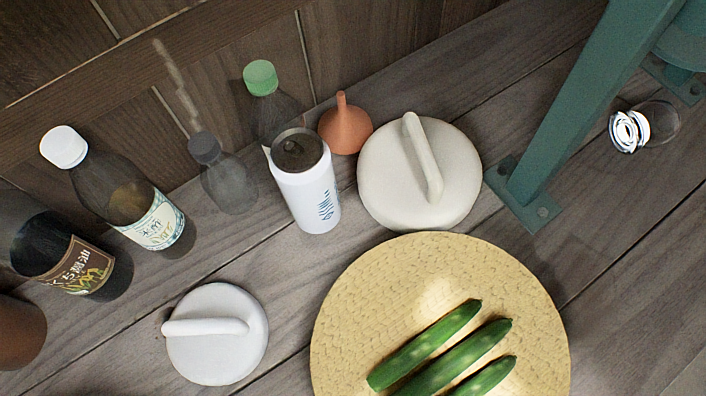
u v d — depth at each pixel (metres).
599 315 0.496
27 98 0.376
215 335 0.475
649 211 0.551
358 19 0.572
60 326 0.525
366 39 0.615
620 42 0.300
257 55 0.517
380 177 0.539
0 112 0.369
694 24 0.397
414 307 0.510
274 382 0.486
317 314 0.478
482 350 0.462
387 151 0.554
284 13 0.488
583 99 0.364
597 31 0.312
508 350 0.481
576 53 0.679
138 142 0.506
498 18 0.722
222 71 0.504
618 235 0.540
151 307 0.531
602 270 0.521
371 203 0.535
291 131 0.440
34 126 0.402
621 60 0.308
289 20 0.504
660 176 0.573
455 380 0.471
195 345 0.471
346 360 0.478
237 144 0.628
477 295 0.512
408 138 0.561
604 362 0.472
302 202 0.465
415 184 0.532
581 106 0.370
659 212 0.550
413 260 0.518
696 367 1.091
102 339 0.516
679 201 0.556
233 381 0.472
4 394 0.489
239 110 0.575
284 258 0.551
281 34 0.514
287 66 0.564
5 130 0.385
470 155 0.547
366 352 0.490
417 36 0.682
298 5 0.491
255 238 0.566
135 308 0.532
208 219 0.582
